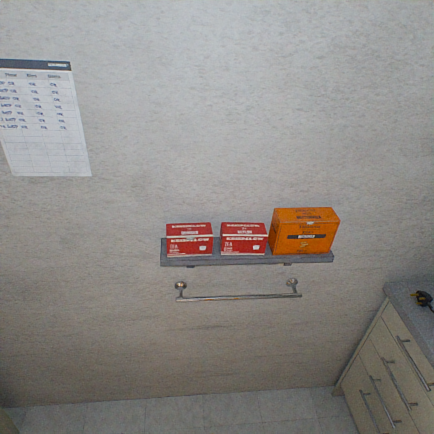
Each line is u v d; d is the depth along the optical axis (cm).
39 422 164.4
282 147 93.4
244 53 77.6
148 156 91.3
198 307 133.7
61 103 80.3
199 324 140.7
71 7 69.1
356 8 74.1
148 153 90.8
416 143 96.7
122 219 103.5
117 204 100.0
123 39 73.5
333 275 129.4
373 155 97.8
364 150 96.5
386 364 128.4
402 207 111.2
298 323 147.1
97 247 109.5
